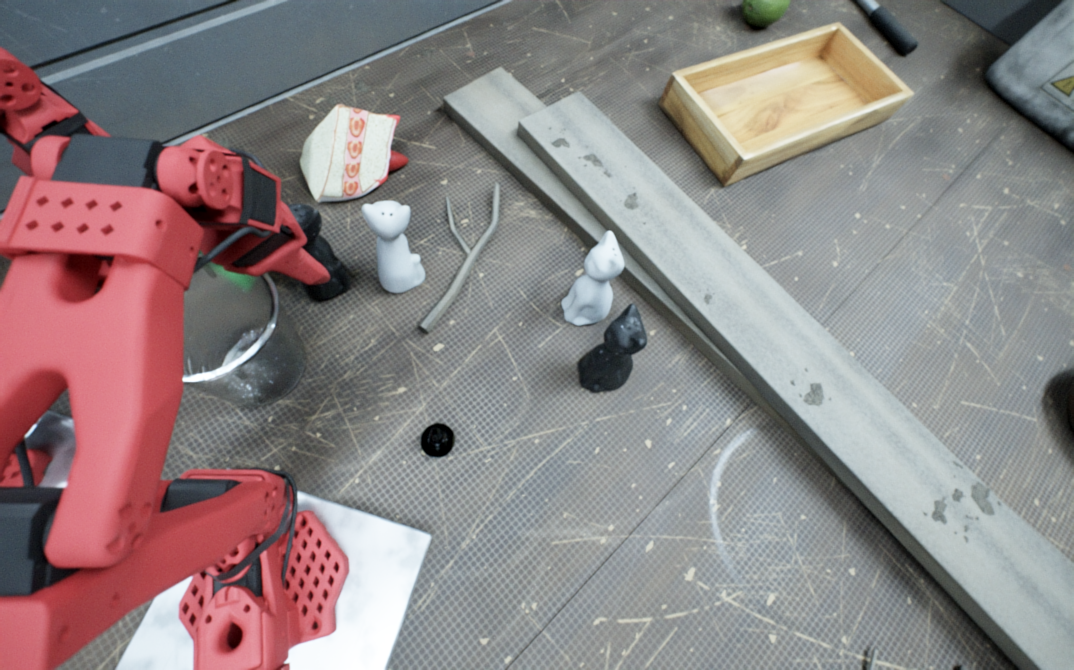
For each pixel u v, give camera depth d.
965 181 0.654
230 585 0.298
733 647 0.388
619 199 0.510
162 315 0.182
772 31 0.743
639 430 0.453
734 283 0.483
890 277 0.568
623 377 0.439
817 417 0.433
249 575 0.302
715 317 0.463
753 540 0.424
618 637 0.381
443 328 0.471
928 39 0.787
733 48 0.713
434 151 0.562
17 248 0.167
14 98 0.228
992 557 0.400
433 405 0.439
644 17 0.718
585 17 0.700
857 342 0.524
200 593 0.333
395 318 0.469
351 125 0.460
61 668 0.332
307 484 0.399
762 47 0.637
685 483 0.438
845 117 0.599
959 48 0.787
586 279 0.442
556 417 0.448
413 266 0.461
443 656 0.361
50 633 0.142
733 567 0.413
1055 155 0.702
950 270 0.584
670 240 0.495
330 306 0.466
